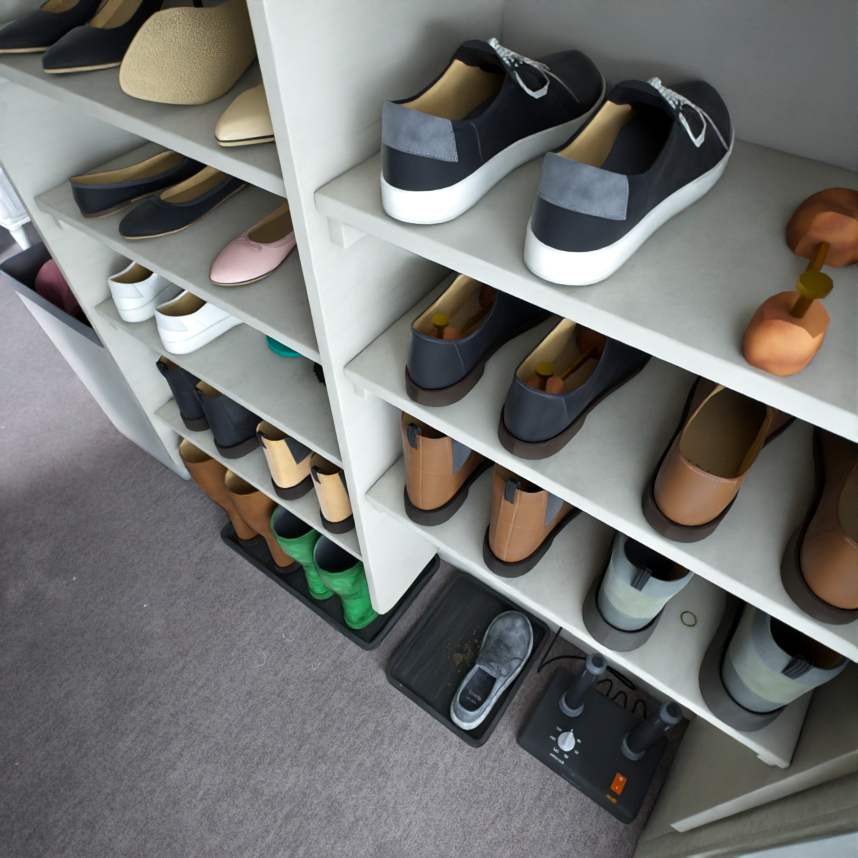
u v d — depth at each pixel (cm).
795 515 55.2
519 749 133.3
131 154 99.3
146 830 124.4
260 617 152.8
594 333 64.1
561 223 39.4
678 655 73.0
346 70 48.4
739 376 38.1
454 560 158.2
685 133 43.5
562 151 41.9
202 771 131.1
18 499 175.7
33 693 141.6
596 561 80.9
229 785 129.4
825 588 46.3
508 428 57.9
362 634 149.4
